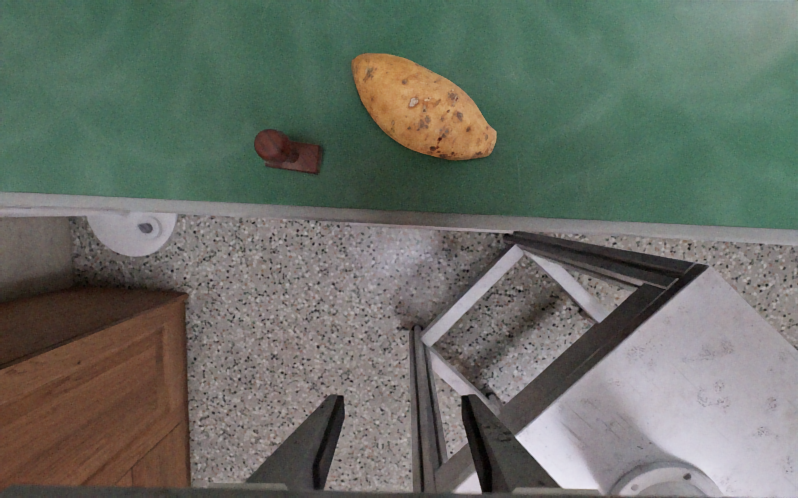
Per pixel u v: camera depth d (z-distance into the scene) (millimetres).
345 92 259
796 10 233
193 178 275
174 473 1029
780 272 957
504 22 246
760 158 247
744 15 235
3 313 819
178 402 1030
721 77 241
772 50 237
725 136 246
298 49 257
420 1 247
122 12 261
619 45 243
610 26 242
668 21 239
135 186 279
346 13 251
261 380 1102
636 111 248
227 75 263
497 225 268
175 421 1020
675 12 238
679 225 259
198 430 1141
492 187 261
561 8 242
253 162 270
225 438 1139
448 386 1065
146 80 267
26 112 277
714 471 366
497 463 74
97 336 740
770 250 951
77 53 268
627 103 248
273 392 1105
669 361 353
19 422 596
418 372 735
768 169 248
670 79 244
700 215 255
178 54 263
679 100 245
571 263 585
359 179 267
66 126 276
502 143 257
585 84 248
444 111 213
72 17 264
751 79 240
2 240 897
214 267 1061
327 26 253
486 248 1000
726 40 238
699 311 344
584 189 257
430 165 262
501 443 81
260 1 254
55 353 651
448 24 248
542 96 251
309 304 1057
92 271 1089
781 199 250
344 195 269
